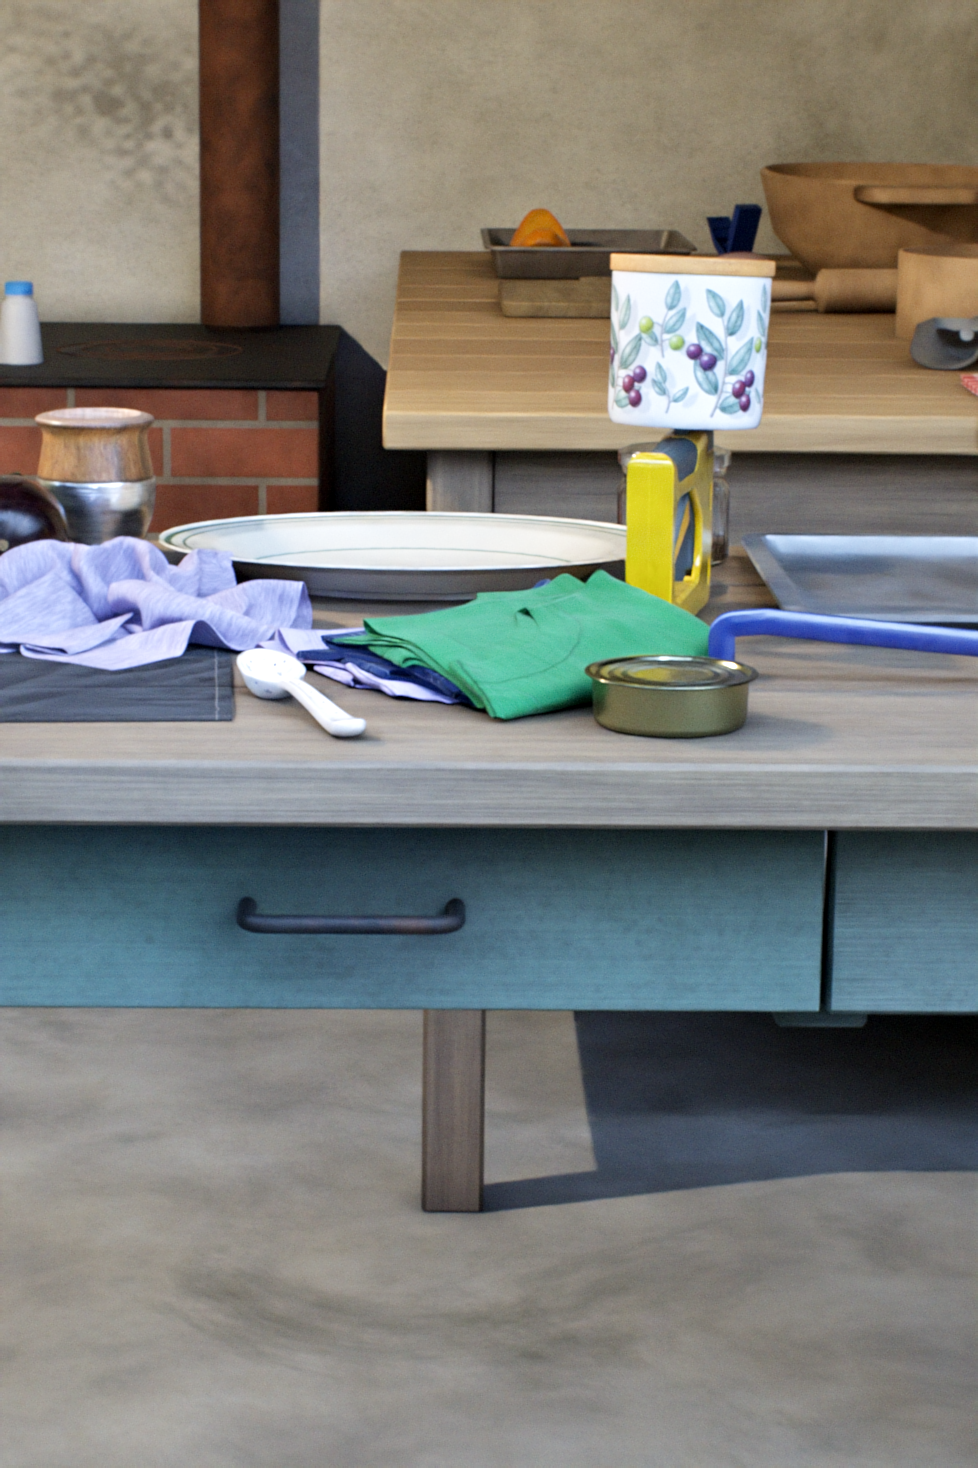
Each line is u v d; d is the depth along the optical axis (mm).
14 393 4379
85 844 1762
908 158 5107
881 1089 3610
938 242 4353
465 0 5046
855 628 1902
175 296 5131
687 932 1778
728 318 2068
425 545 2320
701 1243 3152
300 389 4386
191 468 4404
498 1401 2789
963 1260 3117
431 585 2156
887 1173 3349
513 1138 3440
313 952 1777
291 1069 3655
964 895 1782
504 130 5088
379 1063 3679
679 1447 2704
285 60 5060
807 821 1715
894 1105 3558
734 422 2085
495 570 2137
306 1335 2923
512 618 1931
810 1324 2961
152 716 1804
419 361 3452
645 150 5098
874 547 2340
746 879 1773
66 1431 2720
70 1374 2834
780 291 4040
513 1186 3299
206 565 2142
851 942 1786
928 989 1793
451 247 5123
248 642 1995
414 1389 2811
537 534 2308
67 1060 3677
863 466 3094
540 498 3095
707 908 1776
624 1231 3181
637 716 1767
